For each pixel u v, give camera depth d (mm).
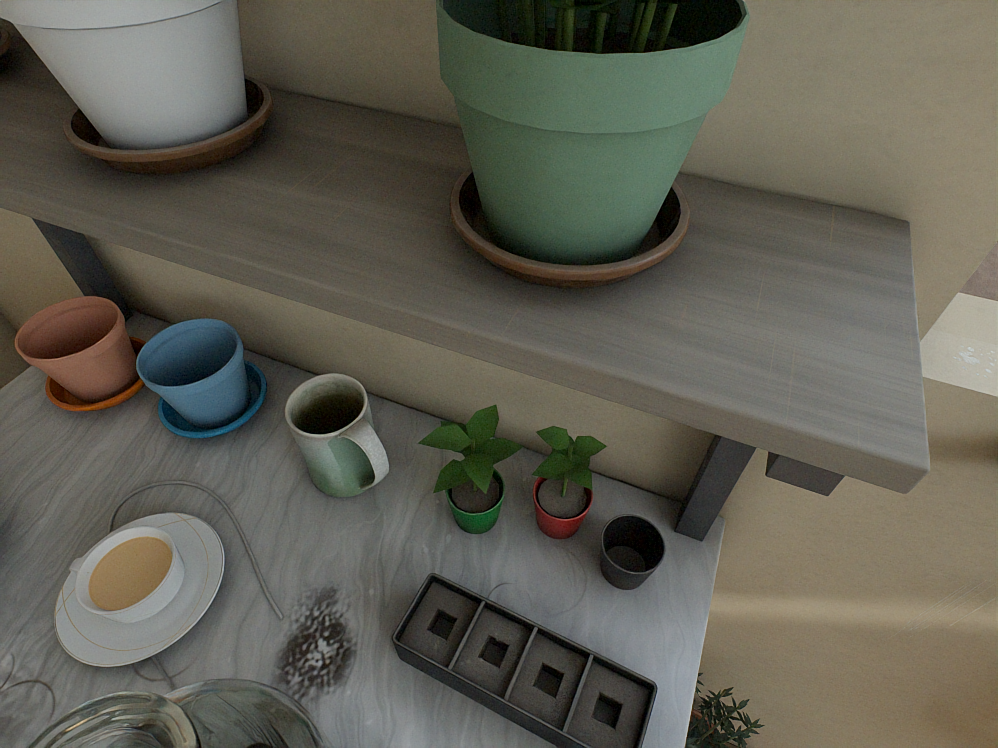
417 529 627
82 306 736
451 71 248
